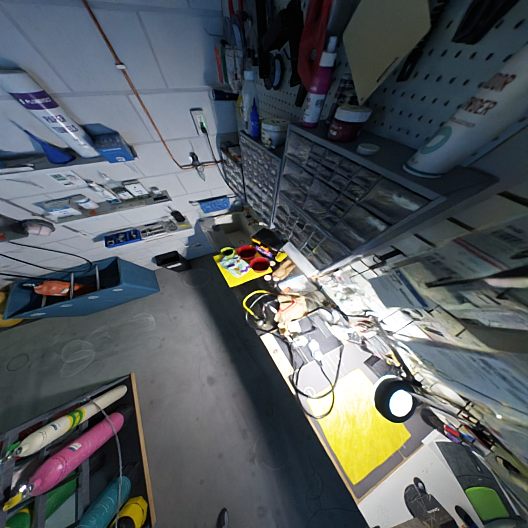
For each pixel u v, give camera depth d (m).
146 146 0.827
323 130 0.357
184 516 1.039
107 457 1.149
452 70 0.233
